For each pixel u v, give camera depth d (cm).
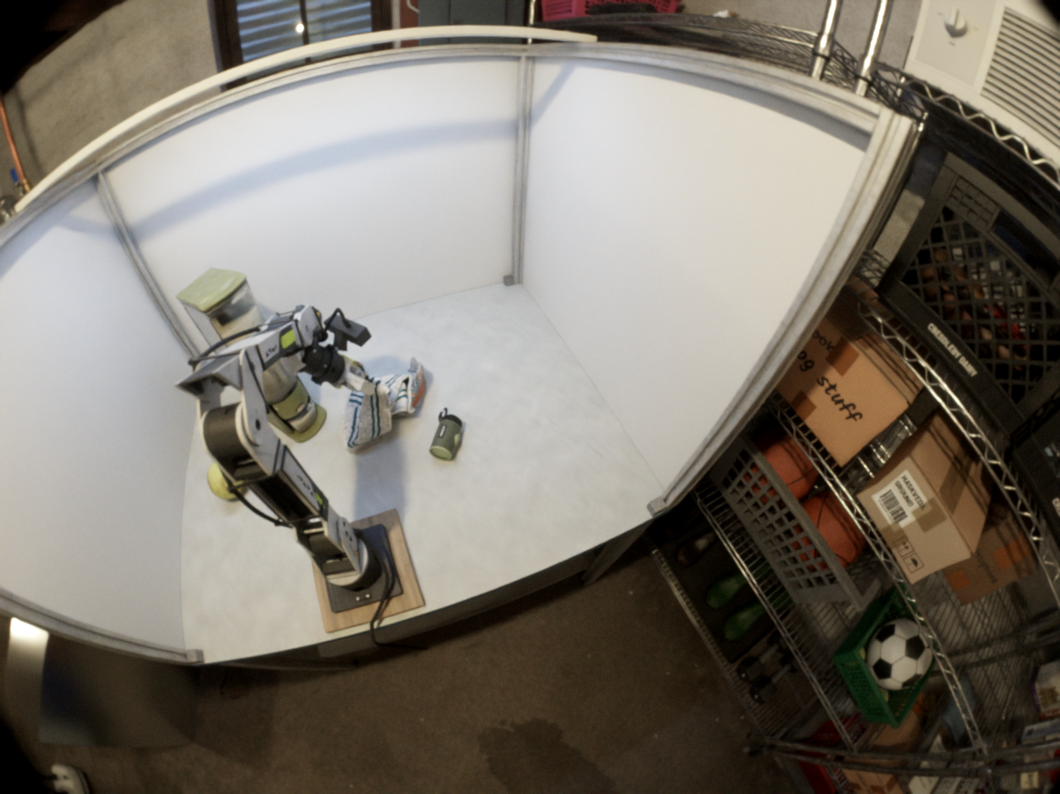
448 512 68.7
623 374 77.9
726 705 108.6
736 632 110.8
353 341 58.9
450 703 107.1
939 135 35.6
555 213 82.5
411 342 97.5
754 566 116.3
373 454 74.9
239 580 52.4
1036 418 21.1
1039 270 23.4
